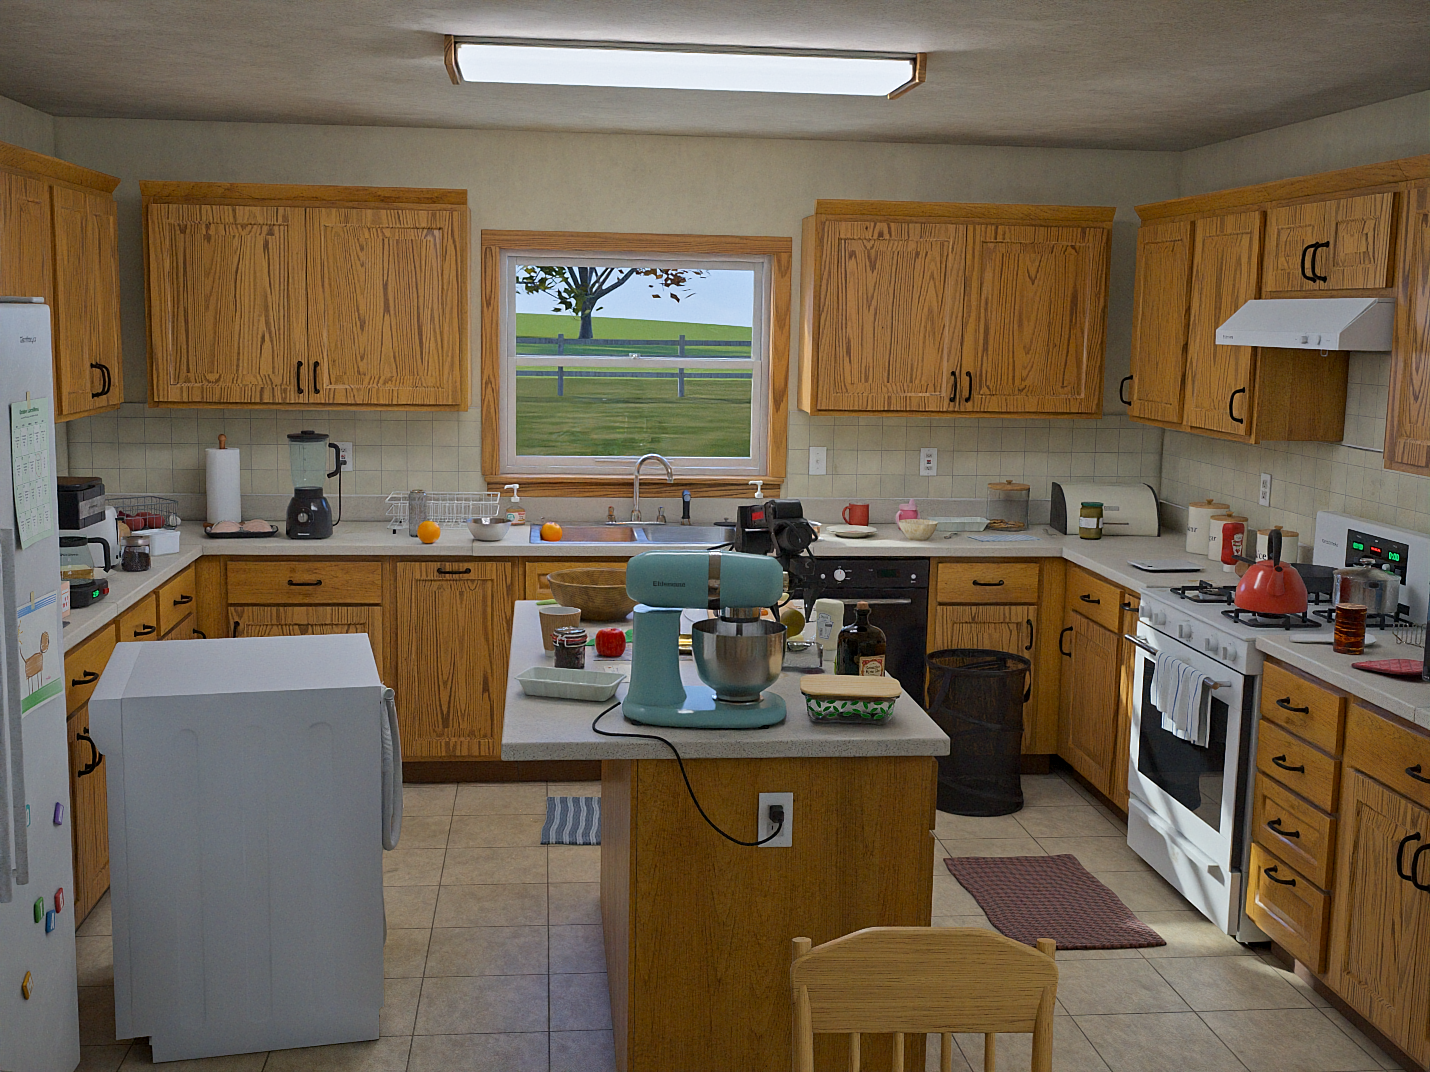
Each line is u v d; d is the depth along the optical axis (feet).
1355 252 13.974
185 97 16.900
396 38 12.955
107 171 18.996
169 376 18.387
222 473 18.915
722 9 11.461
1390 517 15.263
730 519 20.367
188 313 18.308
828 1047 10.454
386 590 18.117
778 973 10.340
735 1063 10.400
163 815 11.444
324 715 11.659
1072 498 19.972
